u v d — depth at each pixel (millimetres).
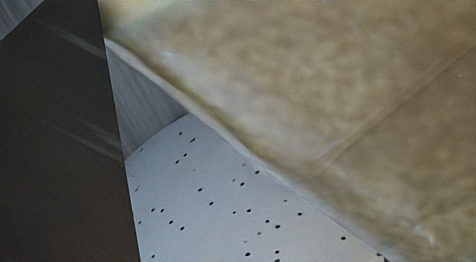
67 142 76
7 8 240
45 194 69
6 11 241
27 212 66
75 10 95
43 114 77
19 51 82
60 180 72
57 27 90
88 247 67
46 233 66
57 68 84
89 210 71
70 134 77
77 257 66
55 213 68
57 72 84
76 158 75
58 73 84
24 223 65
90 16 96
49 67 83
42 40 86
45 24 89
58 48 87
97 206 72
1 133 72
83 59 88
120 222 72
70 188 71
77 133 78
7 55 81
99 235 69
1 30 244
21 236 64
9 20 242
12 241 63
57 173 72
